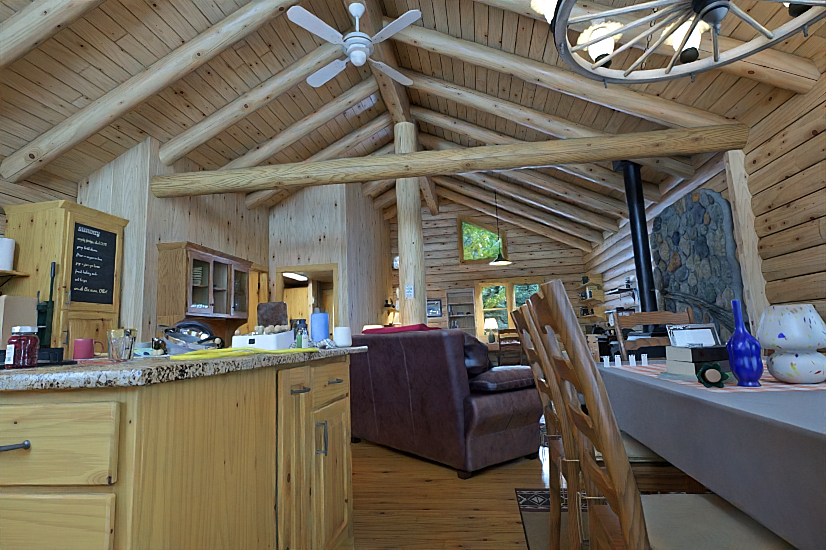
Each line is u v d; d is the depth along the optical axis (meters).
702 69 2.081
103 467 0.776
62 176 4.325
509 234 9.750
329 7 4.136
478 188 8.350
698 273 4.426
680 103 3.828
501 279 9.609
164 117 4.310
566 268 9.457
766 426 0.809
